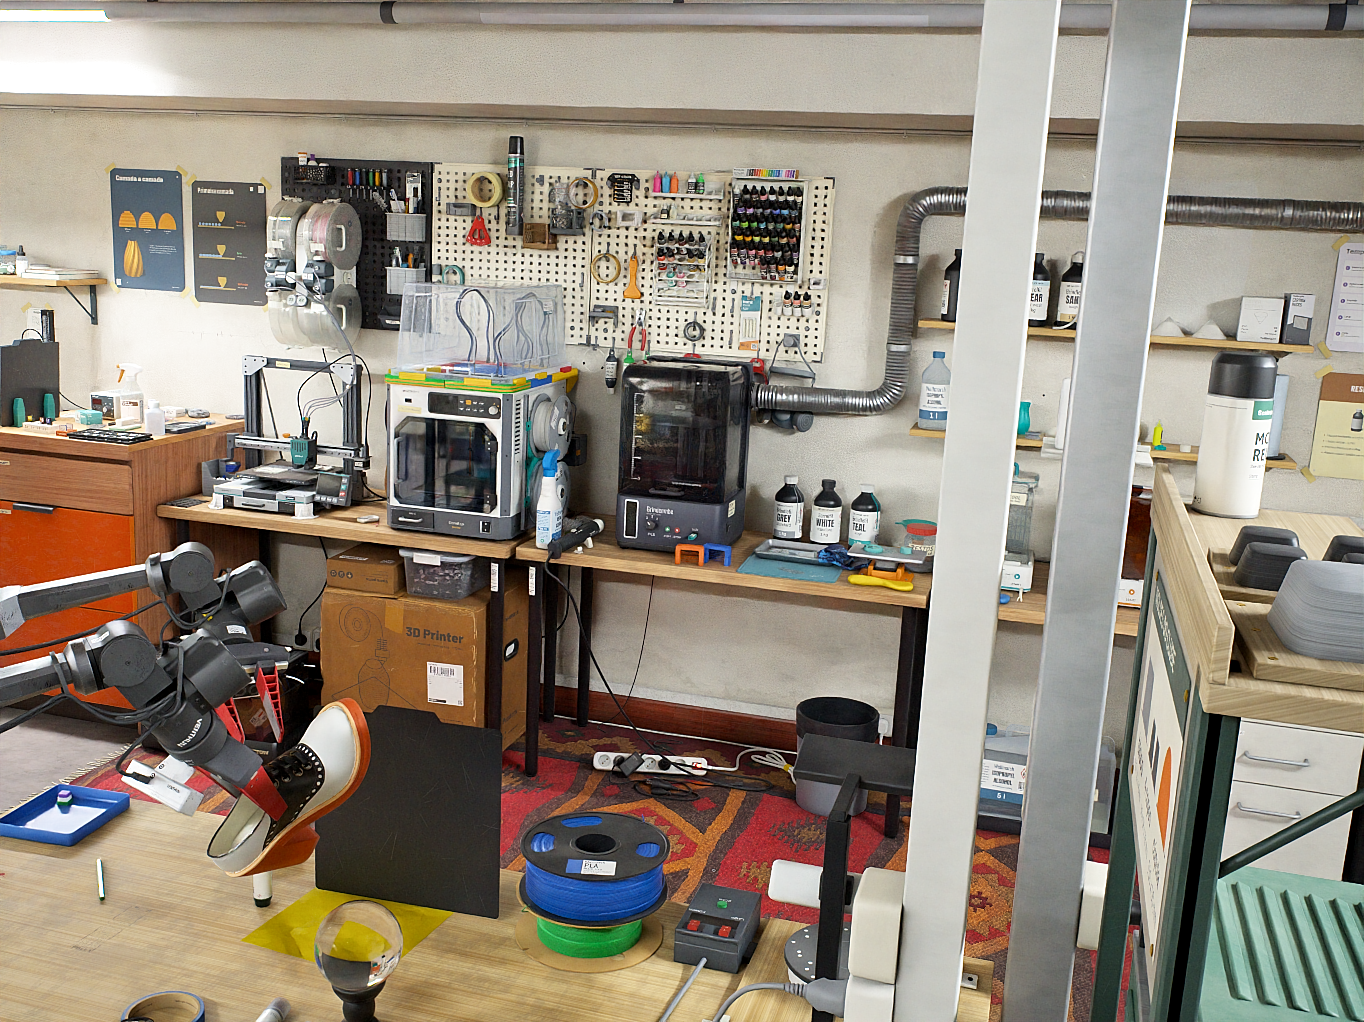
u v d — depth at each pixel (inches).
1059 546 61.57
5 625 64.25
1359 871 135.84
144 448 163.49
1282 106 127.40
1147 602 56.53
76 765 159.29
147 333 190.27
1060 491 61.16
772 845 146.84
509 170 167.11
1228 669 33.52
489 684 160.35
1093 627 61.84
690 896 134.88
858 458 164.80
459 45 149.26
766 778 164.59
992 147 44.59
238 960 66.80
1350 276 145.48
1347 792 134.69
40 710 50.63
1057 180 152.21
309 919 70.93
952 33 134.50
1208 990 44.18
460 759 70.04
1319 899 50.58
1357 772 134.05
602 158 166.69
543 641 181.86
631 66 144.32
